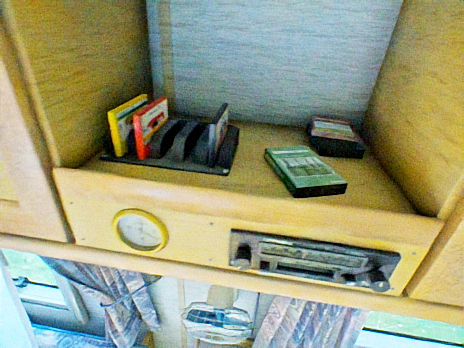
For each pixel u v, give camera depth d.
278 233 0.294
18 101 0.254
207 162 0.360
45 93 0.273
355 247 0.285
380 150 0.415
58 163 0.306
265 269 0.298
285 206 0.272
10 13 0.228
